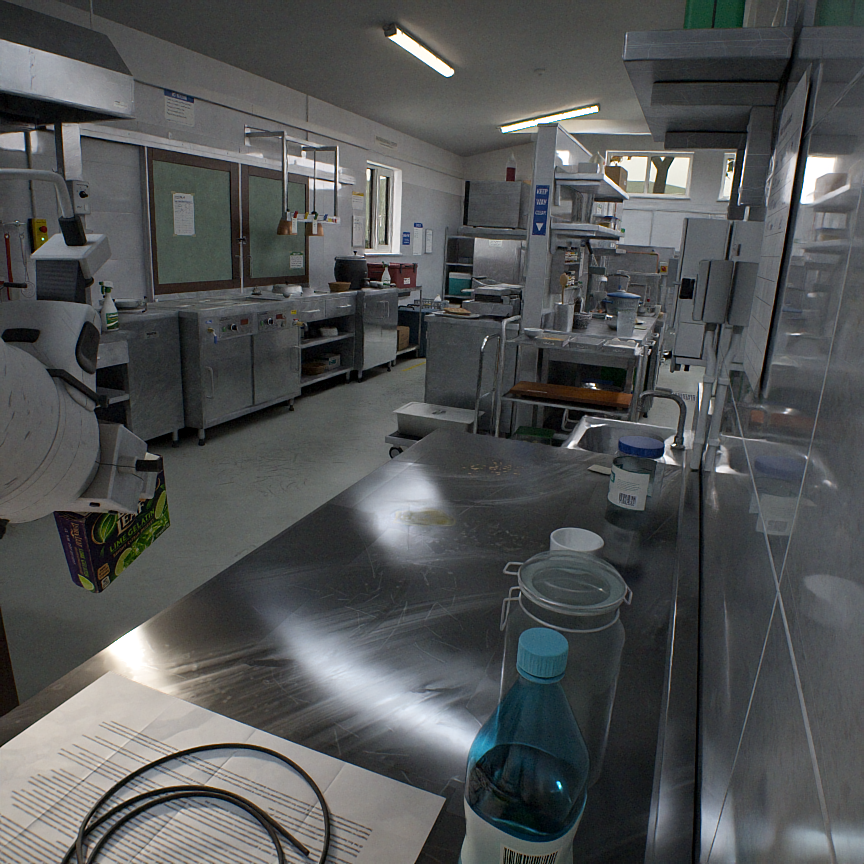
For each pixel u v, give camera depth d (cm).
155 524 51.1
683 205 891.0
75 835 54.9
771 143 81.5
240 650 82.8
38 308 36.6
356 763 65.6
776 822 28.9
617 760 67.5
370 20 450.8
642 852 56.6
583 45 560.8
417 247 876.7
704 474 130.7
